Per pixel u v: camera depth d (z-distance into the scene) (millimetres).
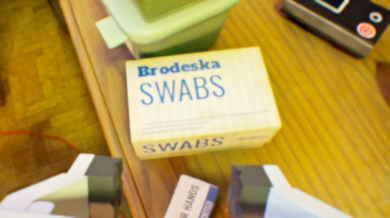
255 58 203
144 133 191
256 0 275
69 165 953
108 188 94
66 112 1029
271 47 253
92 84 260
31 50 1155
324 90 232
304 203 77
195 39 228
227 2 195
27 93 1079
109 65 265
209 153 224
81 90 1056
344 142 214
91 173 94
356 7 231
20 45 1173
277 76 242
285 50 251
